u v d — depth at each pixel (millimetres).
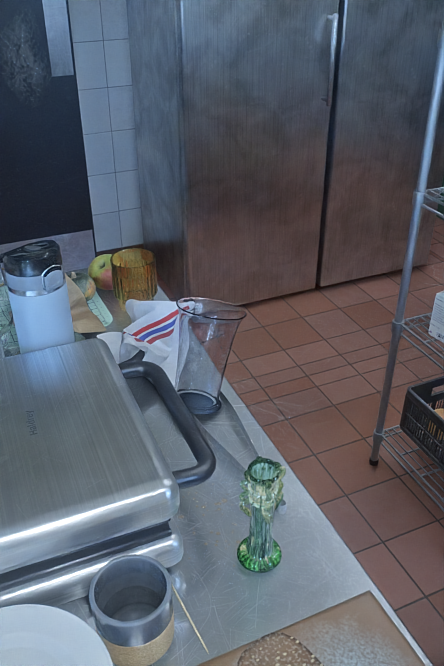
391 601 1685
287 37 2370
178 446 896
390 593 1705
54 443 698
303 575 717
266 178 2642
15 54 2501
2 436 707
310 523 780
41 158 2748
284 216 2773
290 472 853
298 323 2864
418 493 2008
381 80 2623
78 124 2736
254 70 2385
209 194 2574
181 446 896
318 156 2688
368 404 2382
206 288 2800
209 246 2698
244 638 653
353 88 2590
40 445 695
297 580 712
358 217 2940
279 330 2815
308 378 2519
